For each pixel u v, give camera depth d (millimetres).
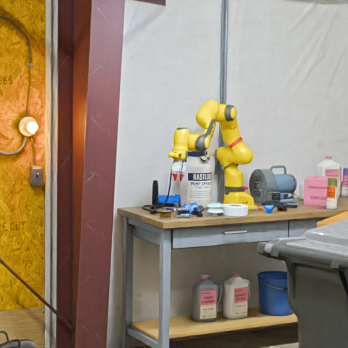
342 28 6869
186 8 6268
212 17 6363
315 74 6797
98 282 5663
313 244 4117
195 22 6308
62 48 5751
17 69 5742
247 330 6756
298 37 6700
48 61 5822
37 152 5855
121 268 6241
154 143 6258
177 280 6448
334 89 6888
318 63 6800
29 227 5881
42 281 5957
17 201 5827
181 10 6252
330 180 6207
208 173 6127
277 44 6623
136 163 6213
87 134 5438
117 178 6160
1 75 5700
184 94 6324
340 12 6847
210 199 6176
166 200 6105
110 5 5346
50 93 5849
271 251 4075
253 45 6535
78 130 5761
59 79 5762
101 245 5623
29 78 5770
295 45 6695
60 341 5943
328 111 6883
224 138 6117
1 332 5611
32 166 5791
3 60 5696
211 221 5753
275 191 6320
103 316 5725
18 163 5805
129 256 6130
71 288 5941
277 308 6419
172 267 6419
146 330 6030
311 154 6853
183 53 6290
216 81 6428
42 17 5781
